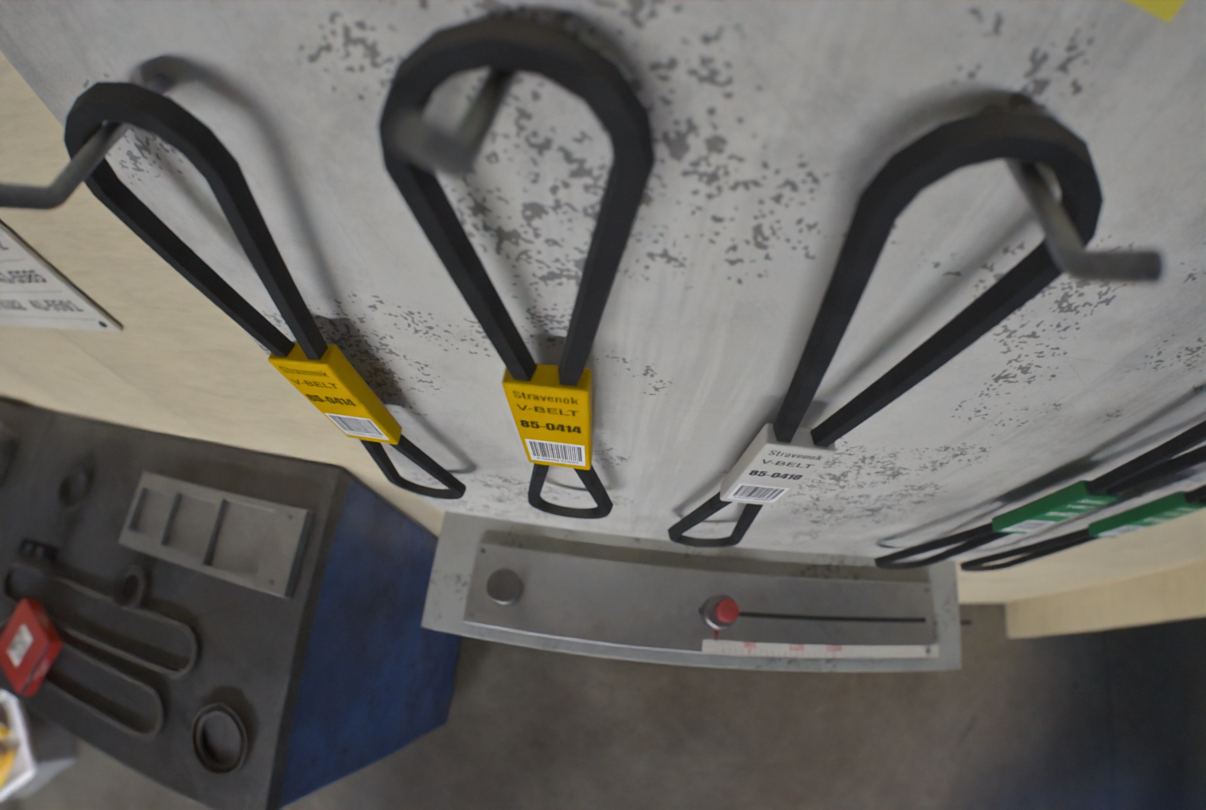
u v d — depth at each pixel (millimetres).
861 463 382
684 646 704
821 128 139
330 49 128
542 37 100
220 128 154
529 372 250
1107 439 284
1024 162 103
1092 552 700
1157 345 185
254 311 231
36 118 157
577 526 709
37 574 572
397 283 244
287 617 580
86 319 342
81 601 561
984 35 98
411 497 797
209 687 530
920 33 103
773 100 134
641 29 120
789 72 124
